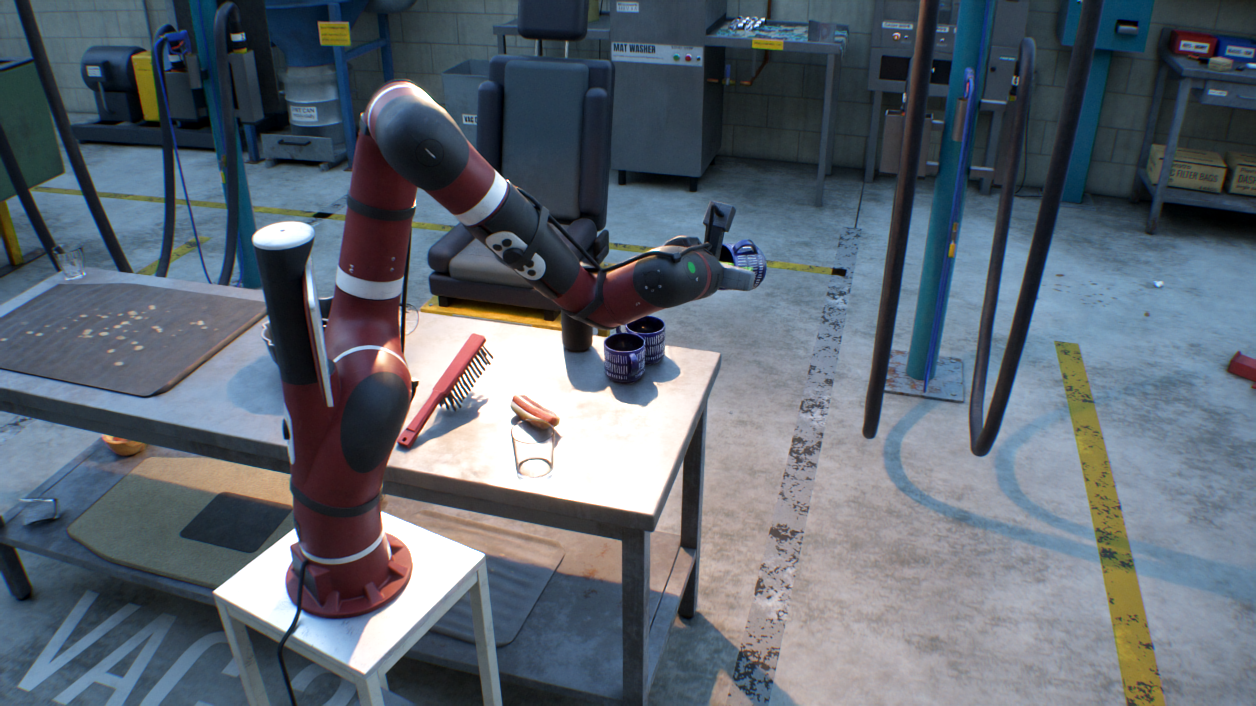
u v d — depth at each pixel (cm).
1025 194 533.0
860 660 234.2
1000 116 508.3
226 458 193.8
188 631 241.9
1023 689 224.3
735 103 572.2
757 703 222.9
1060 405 336.9
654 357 207.3
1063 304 408.9
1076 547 269.5
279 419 190.0
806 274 435.4
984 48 290.3
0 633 238.5
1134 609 246.5
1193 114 497.9
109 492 252.1
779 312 401.9
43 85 278.8
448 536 237.9
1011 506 286.8
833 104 538.2
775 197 524.6
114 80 623.3
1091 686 224.1
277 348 130.1
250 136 580.9
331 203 521.2
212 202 526.4
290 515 244.5
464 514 246.7
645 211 505.7
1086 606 248.4
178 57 376.2
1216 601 247.8
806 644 239.3
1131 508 284.6
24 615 244.7
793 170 565.7
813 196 526.3
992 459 308.5
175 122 680.7
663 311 403.0
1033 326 390.7
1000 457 309.4
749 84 499.9
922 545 271.9
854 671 231.1
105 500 248.9
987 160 521.9
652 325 212.0
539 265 139.4
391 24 609.8
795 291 419.7
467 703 223.2
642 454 179.4
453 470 175.1
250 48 379.3
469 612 214.8
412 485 176.8
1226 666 227.3
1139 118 508.0
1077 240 473.6
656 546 235.7
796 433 322.7
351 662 137.7
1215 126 497.2
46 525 240.4
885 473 302.5
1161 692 221.2
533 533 240.1
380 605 147.5
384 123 125.3
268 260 122.3
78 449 314.2
